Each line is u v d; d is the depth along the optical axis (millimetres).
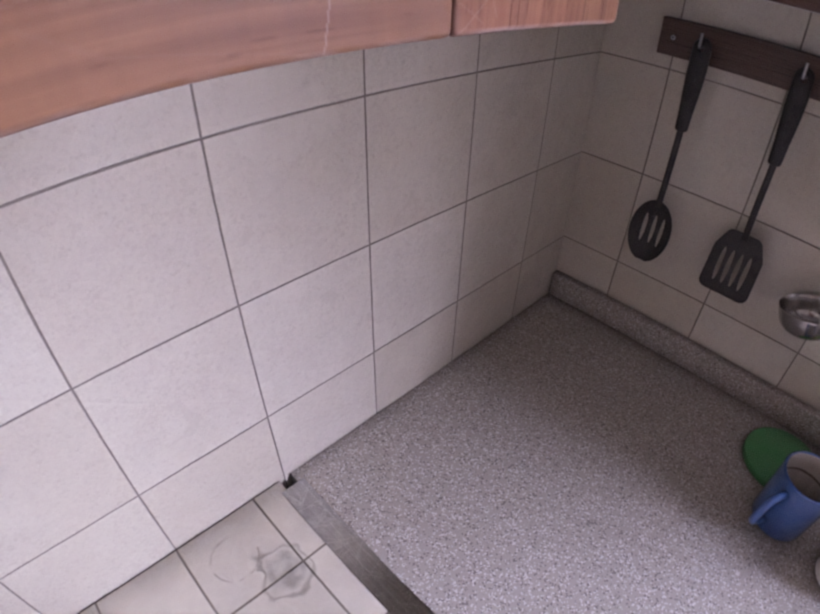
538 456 671
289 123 405
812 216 574
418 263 626
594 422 717
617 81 693
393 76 456
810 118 526
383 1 66
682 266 750
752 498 611
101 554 472
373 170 498
